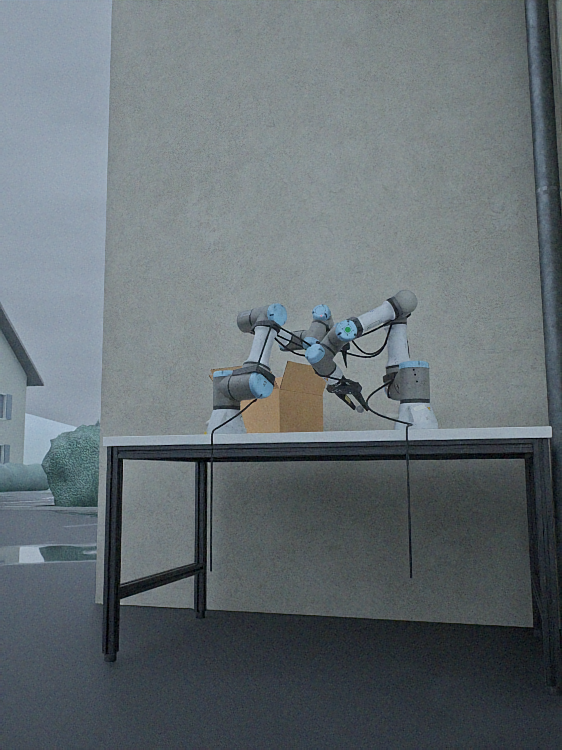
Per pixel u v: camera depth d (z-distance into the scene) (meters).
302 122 3.327
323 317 2.490
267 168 3.352
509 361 2.907
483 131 3.061
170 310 3.412
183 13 3.606
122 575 3.311
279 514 3.119
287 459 2.960
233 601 3.132
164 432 3.339
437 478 2.934
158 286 3.449
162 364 3.388
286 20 3.421
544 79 2.848
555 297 2.727
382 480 3.002
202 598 2.988
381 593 2.944
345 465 3.058
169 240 3.463
